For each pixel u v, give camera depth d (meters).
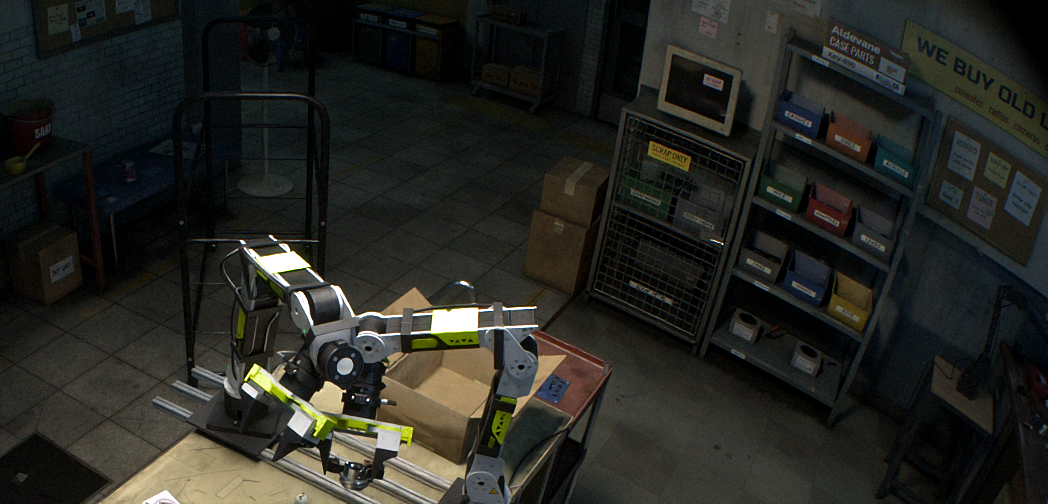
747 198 2.962
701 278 3.644
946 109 2.251
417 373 1.882
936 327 2.870
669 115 3.129
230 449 1.780
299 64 6.703
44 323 3.783
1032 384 2.308
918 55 2.204
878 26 2.284
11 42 3.251
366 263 4.108
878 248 2.632
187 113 4.343
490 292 3.927
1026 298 1.994
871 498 2.908
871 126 2.614
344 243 4.257
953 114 2.235
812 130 2.576
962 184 2.379
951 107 2.223
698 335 3.524
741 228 3.066
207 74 3.481
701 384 3.438
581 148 5.444
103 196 3.771
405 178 4.876
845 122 2.626
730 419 3.266
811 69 2.681
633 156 3.652
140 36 3.791
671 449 3.127
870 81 2.213
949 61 2.092
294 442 1.274
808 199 3.014
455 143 5.348
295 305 1.254
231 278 4.012
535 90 5.828
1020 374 2.393
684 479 3.005
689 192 3.162
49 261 3.755
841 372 3.398
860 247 2.701
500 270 4.083
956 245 2.573
